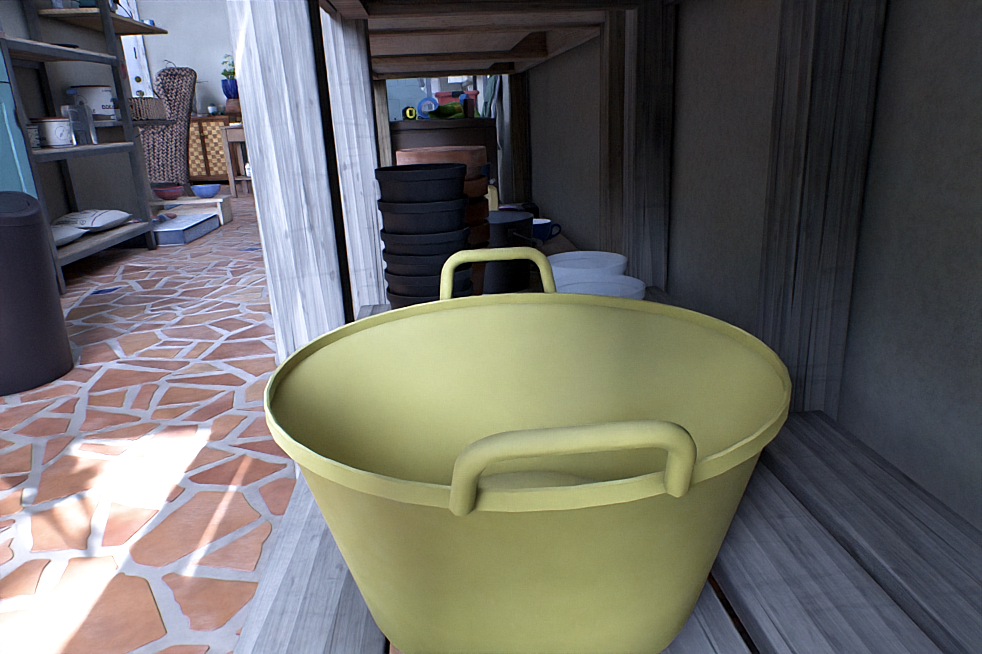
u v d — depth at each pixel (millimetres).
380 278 1218
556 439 267
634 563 346
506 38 1690
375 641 438
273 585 495
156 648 776
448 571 345
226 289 2443
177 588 873
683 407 544
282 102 590
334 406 519
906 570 482
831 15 613
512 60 2099
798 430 692
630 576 351
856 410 712
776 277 716
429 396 602
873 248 665
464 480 277
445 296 617
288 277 637
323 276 640
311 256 633
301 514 583
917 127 593
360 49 1101
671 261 1251
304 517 578
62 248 2624
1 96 2138
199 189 3951
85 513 1053
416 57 2002
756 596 463
